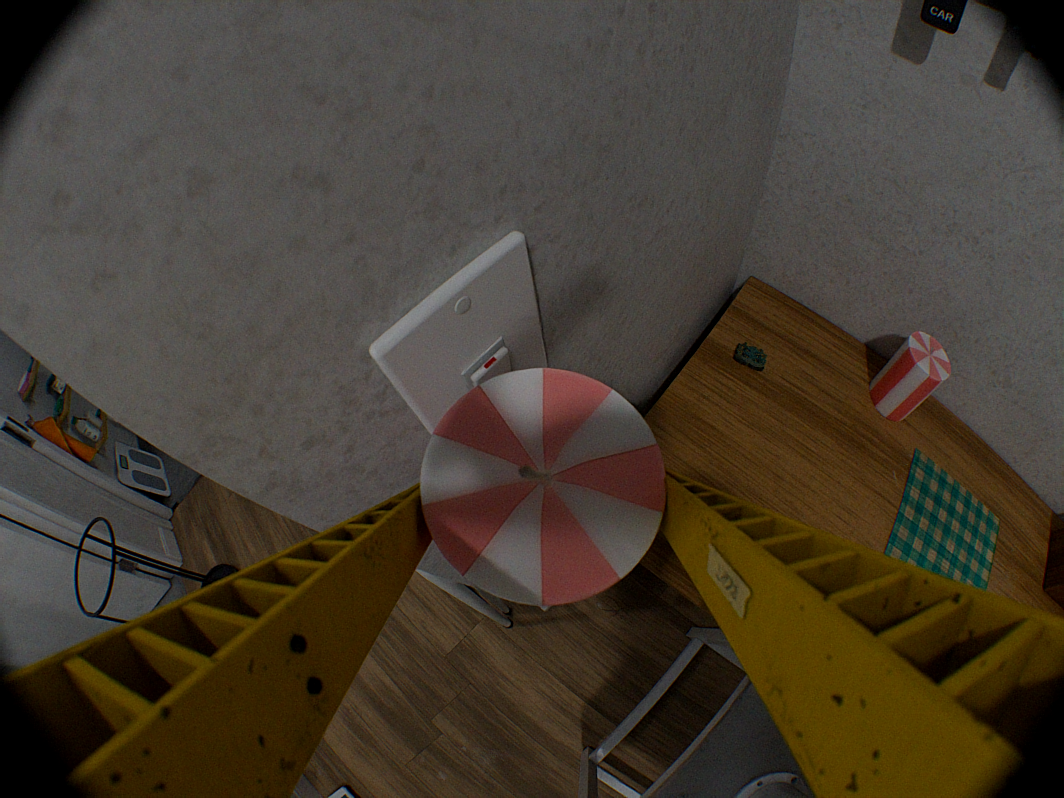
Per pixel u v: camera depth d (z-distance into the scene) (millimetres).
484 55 93
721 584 68
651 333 364
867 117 257
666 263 298
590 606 1043
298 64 60
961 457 345
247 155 65
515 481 110
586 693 917
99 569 804
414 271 127
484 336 165
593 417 119
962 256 264
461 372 166
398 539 92
